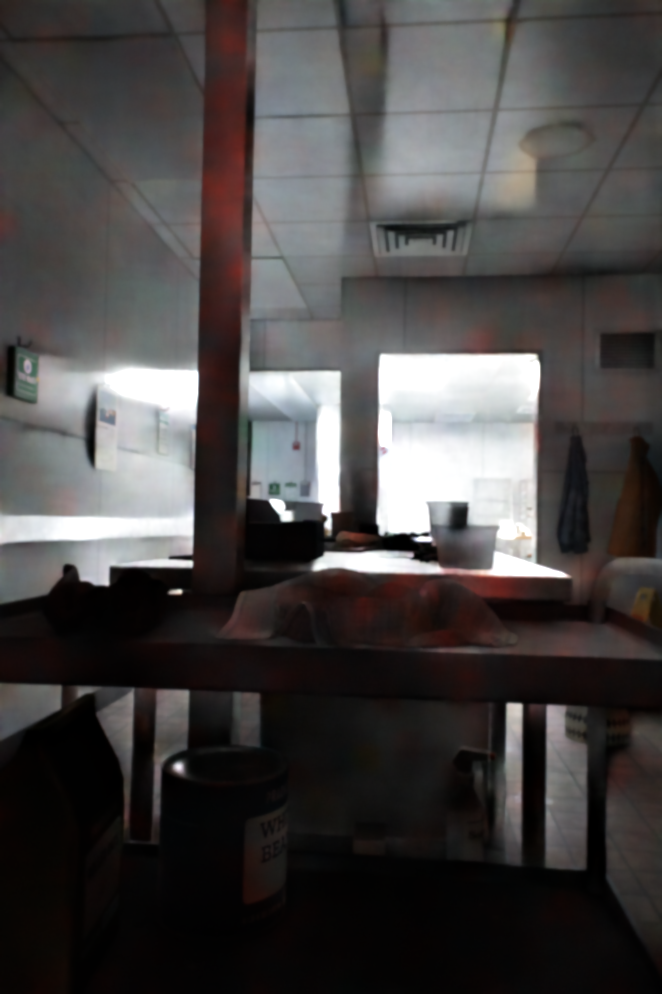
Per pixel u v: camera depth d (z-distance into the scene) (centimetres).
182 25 284.1
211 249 126.3
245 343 128.6
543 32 284.2
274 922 95.1
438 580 95.1
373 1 269.0
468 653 66.6
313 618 80.7
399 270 551.2
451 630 82.7
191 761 100.7
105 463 406.6
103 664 69.5
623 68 305.5
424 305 562.7
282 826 96.8
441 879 108.3
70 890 77.8
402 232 477.7
